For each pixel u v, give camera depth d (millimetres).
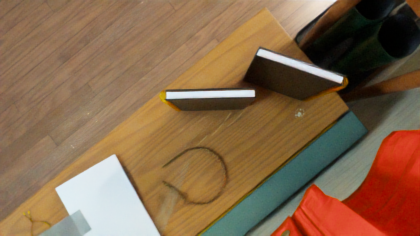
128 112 1148
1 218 1134
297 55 691
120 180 673
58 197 680
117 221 668
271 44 692
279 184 681
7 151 1143
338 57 1120
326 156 683
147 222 671
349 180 581
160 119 686
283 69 496
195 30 1159
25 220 678
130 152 684
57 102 1149
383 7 852
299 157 683
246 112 687
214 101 508
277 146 684
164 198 680
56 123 1146
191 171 682
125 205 671
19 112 1148
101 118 1147
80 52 1156
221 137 685
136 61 1155
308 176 681
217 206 679
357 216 254
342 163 679
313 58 1151
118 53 1156
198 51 1156
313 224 320
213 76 690
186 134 685
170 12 1162
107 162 674
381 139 641
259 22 694
